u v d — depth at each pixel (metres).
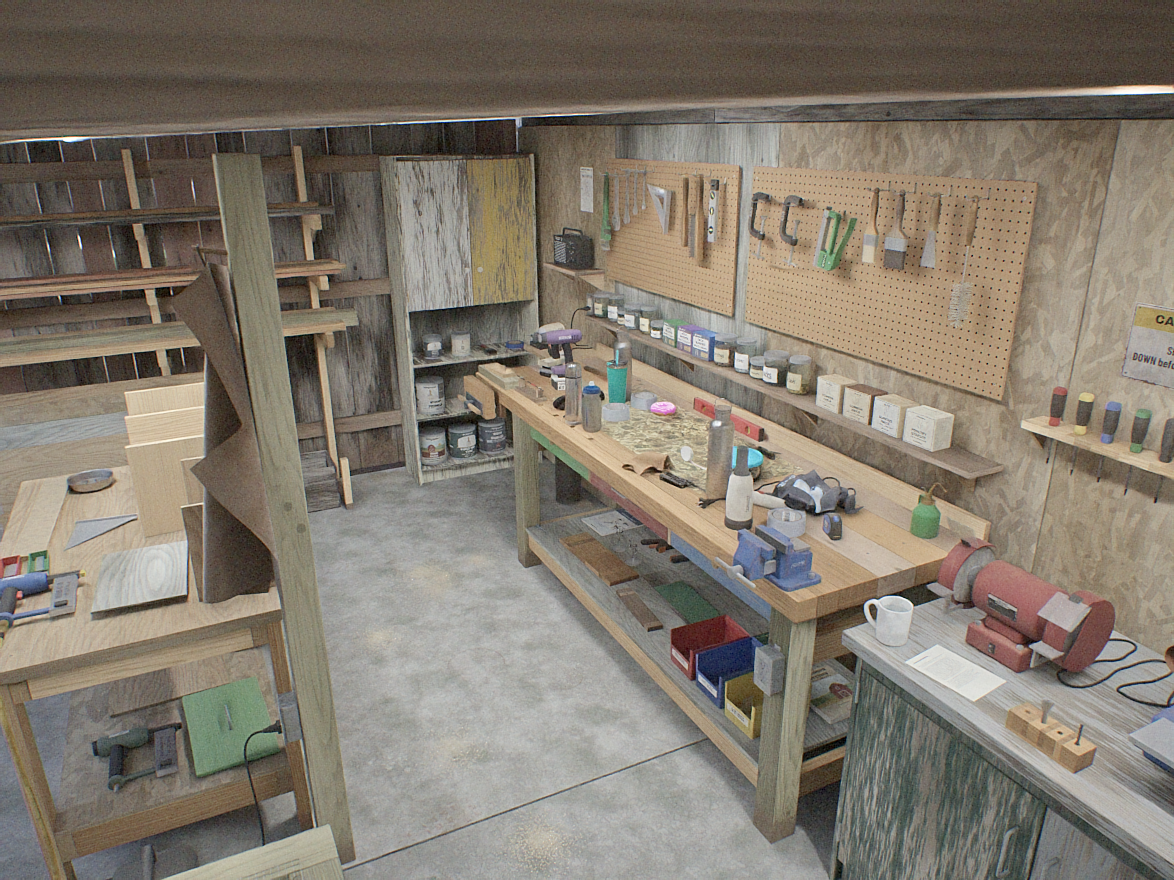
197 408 2.898
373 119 0.703
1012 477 2.323
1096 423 2.079
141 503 2.605
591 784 2.731
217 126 0.654
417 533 4.447
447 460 5.166
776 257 3.035
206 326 1.788
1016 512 2.329
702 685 2.820
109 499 2.915
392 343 5.050
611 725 3.003
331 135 4.541
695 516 2.574
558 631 3.570
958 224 2.320
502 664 3.351
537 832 2.544
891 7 0.192
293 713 2.219
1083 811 1.554
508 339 5.329
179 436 2.898
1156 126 1.839
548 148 4.641
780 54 0.183
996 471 2.335
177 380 4.445
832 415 2.751
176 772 2.421
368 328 4.958
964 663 1.957
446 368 5.204
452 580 3.980
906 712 1.993
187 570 2.438
